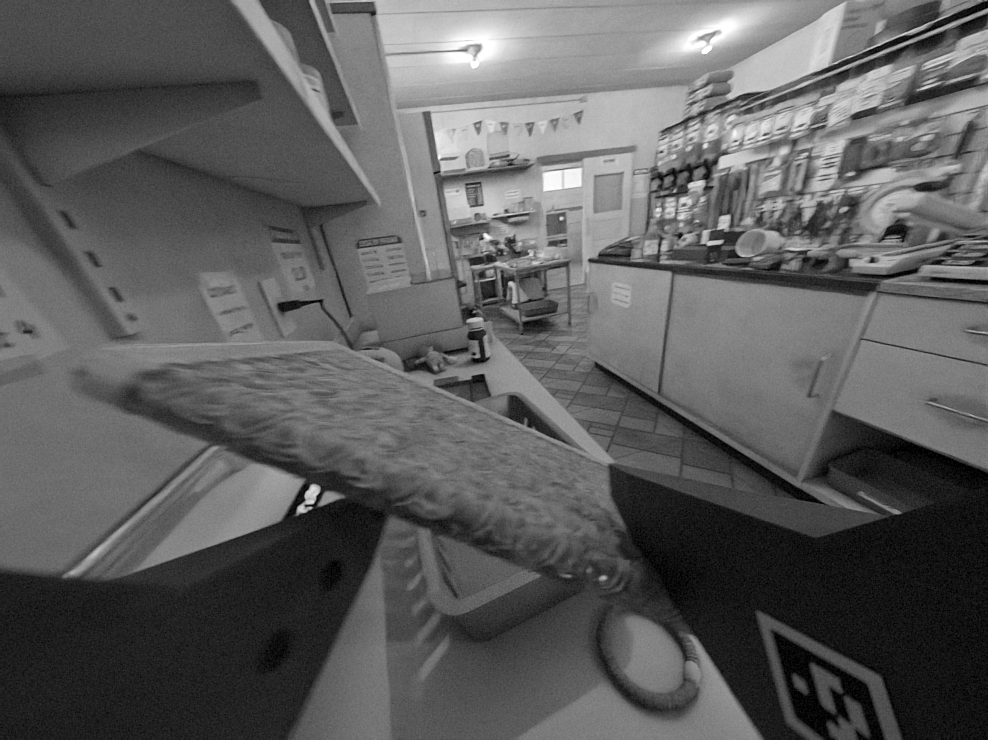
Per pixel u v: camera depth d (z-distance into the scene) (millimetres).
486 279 5413
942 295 802
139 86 245
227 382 67
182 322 388
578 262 9346
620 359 2274
